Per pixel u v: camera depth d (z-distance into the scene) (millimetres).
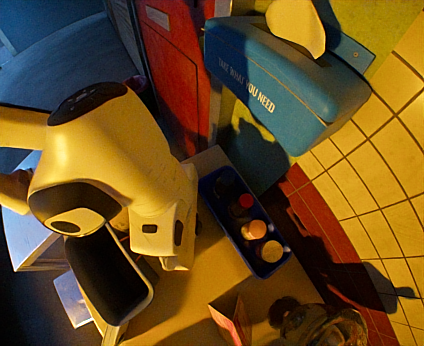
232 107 418
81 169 105
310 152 265
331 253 307
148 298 234
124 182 127
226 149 611
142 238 179
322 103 103
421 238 110
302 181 318
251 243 407
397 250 149
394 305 152
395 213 146
